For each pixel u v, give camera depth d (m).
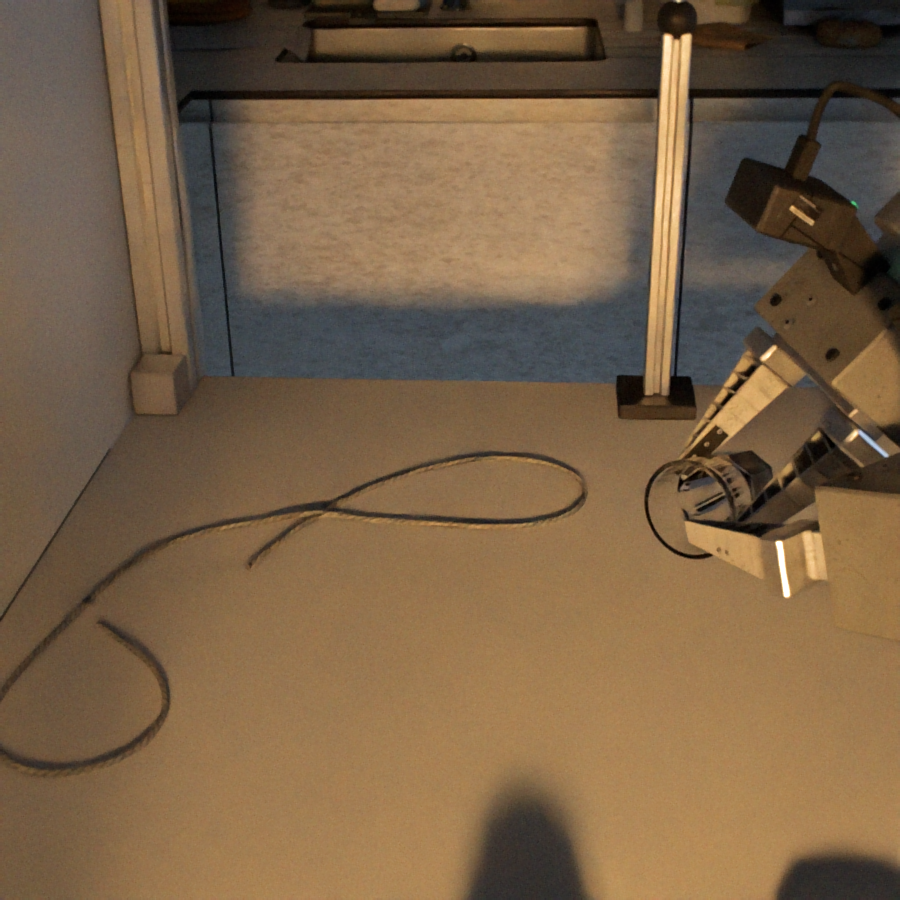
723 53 1.939
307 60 2.234
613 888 0.648
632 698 0.775
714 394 1.129
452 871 0.659
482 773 0.721
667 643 0.821
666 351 1.083
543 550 0.917
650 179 1.822
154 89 1.032
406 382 1.159
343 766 0.727
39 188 0.903
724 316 1.902
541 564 0.902
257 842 0.678
